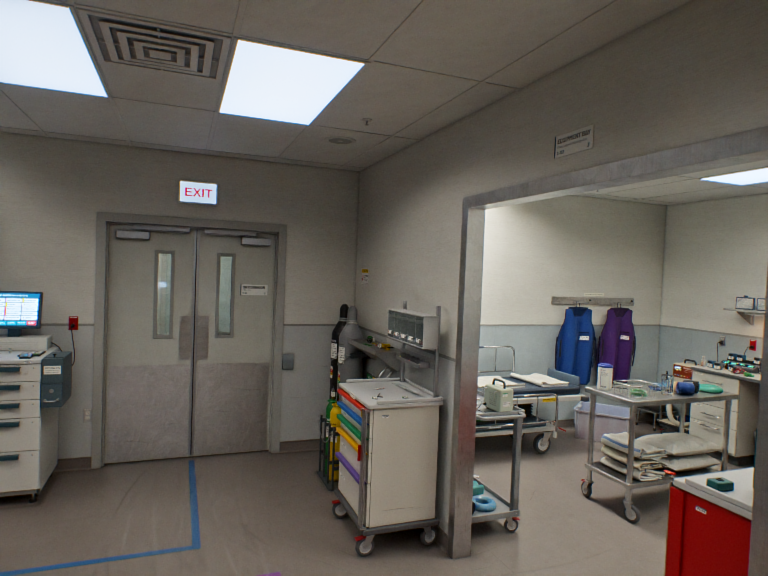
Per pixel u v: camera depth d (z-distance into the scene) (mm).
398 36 2210
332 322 5197
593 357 6270
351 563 3193
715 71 1749
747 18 1654
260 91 2951
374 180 4823
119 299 4572
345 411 3569
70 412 4419
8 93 3184
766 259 5545
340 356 4777
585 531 3716
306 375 5126
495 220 5811
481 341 5814
